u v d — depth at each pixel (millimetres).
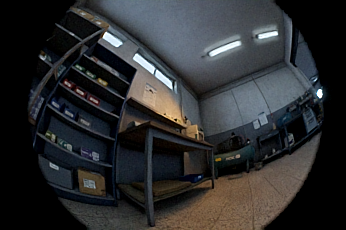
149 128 679
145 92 1773
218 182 1566
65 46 325
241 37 1768
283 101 1708
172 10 1362
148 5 1152
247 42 1846
